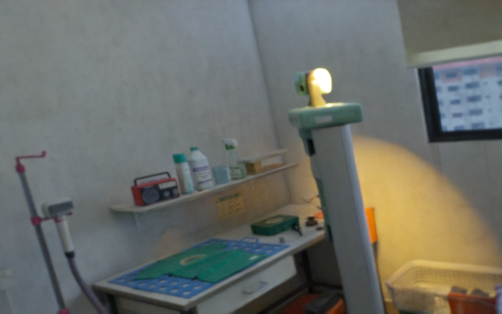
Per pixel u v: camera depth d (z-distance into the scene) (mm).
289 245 2266
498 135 2336
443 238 2607
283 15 2838
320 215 2744
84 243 2097
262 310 2824
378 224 2821
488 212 2432
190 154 2322
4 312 1844
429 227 2639
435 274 2689
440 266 2593
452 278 2564
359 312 1712
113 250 2198
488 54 2203
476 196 2447
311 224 2546
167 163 2448
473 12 2206
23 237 1910
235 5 2879
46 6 2028
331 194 1653
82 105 2124
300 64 2855
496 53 2183
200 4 2672
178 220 2480
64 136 2056
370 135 2706
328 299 2579
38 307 1938
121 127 2263
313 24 2738
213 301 1858
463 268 2522
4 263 1853
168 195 2138
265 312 2824
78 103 2111
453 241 2579
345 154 1618
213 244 2427
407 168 2627
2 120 1875
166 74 2473
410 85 2500
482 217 2456
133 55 2332
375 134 2686
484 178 2401
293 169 3082
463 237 2541
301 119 1593
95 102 2171
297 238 2373
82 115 2121
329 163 1626
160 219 2398
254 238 2415
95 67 2180
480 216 2461
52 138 2017
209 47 2705
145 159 2352
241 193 2826
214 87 2717
